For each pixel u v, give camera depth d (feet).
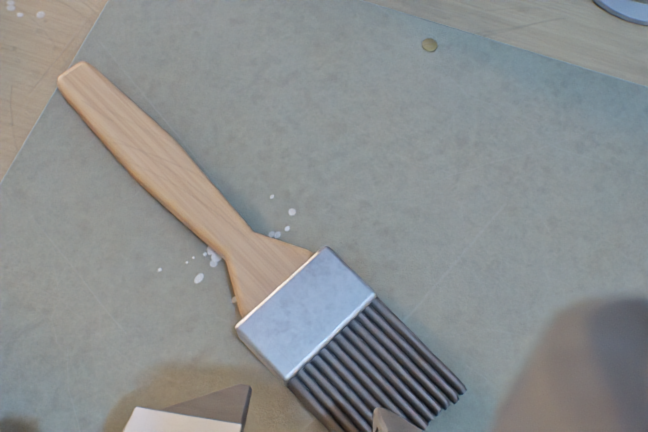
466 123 1.063
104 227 0.971
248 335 0.873
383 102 1.070
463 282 0.965
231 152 1.025
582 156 1.050
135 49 1.085
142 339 0.914
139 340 0.914
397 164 1.030
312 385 0.857
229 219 0.935
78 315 0.922
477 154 1.043
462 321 0.944
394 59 1.101
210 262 0.959
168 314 0.929
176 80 1.067
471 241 0.989
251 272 0.908
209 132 1.036
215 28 1.107
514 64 1.108
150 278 0.946
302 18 1.122
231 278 0.915
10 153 1.021
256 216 0.988
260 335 0.873
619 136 1.067
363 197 1.007
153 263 0.954
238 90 1.065
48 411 0.874
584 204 1.020
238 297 0.900
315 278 0.905
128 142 0.973
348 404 0.855
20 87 1.064
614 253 0.993
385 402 0.859
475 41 1.122
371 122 1.055
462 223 0.999
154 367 0.901
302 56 1.095
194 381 0.897
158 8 1.116
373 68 1.092
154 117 1.041
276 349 0.867
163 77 1.068
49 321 0.917
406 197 1.011
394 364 0.875
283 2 1.133
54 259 0.950
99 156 1.012
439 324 0.941
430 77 1.091
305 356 0.866
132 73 1.068
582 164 1.045
